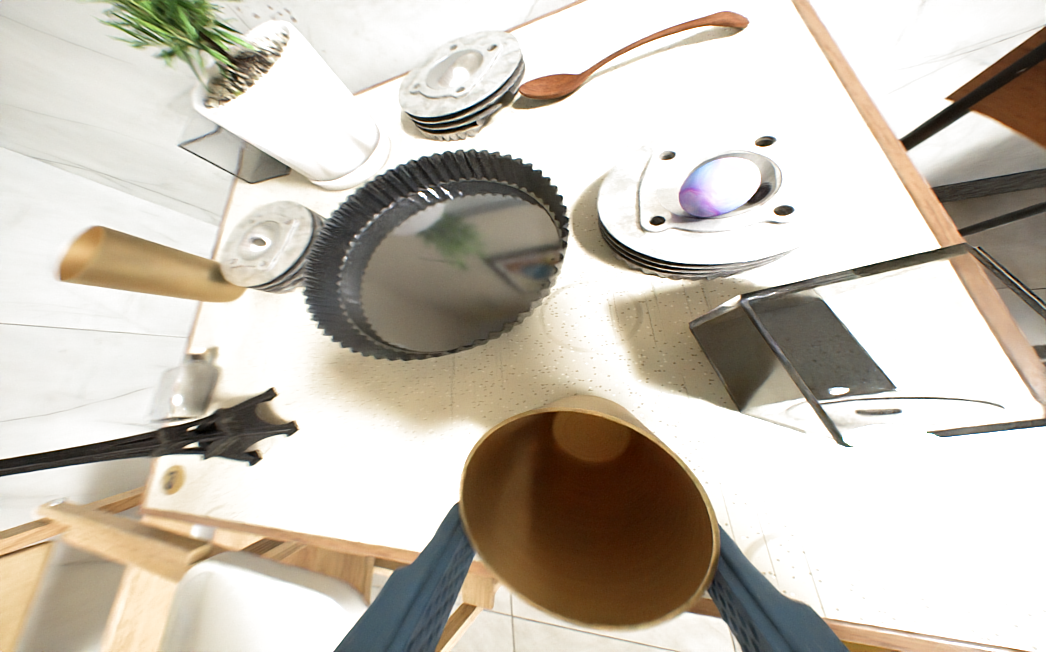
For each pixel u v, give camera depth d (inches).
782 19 8.80
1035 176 25.68
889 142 7.04
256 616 8.90
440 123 11.37
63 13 11.93
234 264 11.81
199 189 22.90
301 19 12.47
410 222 11.31
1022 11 13.35
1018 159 23.66
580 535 4.34
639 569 3.44
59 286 19.35
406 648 2.19
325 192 13.69
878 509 5.44
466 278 9.75
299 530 9.15
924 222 6.40
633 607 2.98
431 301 9.94
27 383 17.74
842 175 5.99
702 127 7.25
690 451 6.57
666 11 10.29
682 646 26.54
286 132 9.94
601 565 3.69
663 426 6.87
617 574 3.49
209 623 9.35
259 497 9.99
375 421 9.38
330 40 13.29
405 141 12.87
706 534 2.93
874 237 6.60
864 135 7.24
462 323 9.32
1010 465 5.09
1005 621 4.67
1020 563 4.78
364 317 10.70
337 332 9.77
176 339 24.31
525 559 3.65
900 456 5.54
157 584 16.55
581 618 2.97
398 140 13.04
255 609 8.98
